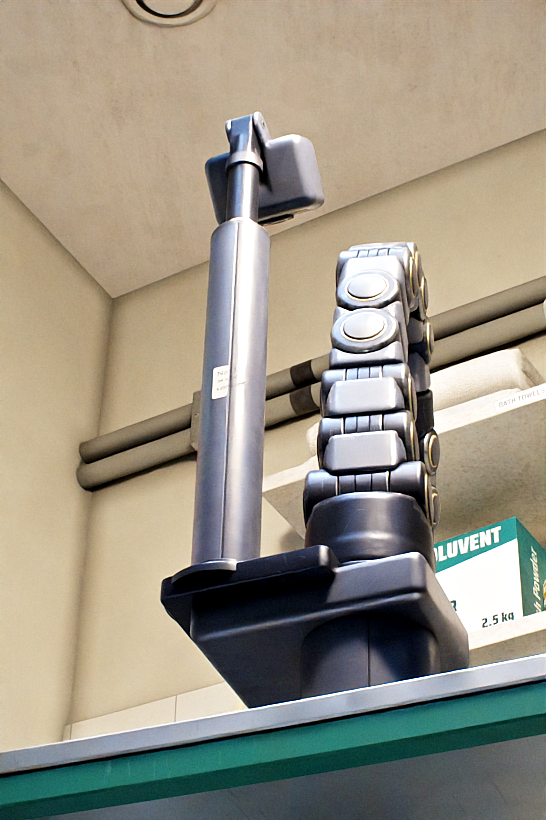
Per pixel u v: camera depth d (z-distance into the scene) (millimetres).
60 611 2874
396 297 1476
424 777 1074
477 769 1065
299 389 2883
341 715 1015
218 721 1044
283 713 1030
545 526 2454
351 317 1452
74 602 2920
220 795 1098
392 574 1221
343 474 1330
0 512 2808
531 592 2266
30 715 2704
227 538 1294
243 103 2987
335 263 3095
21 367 3002
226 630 1250
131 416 3145
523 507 2420
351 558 1257
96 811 1121
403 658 1206
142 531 2958
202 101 2985
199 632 1256
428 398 1686
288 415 2890
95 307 3303
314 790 1090
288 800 1102
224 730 1038
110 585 2923
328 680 1202
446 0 2805
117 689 2777
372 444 1343
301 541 2756
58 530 2946
